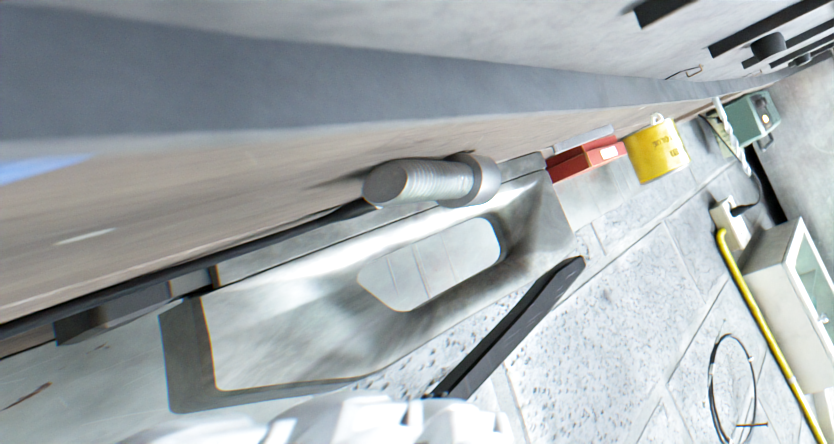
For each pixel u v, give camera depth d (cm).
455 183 17.5
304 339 18.2
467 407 9.6
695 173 96.0
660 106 43.3
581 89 13.8
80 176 7.9
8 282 11.8
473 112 8.1
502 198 28.4
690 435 51.4
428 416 9.2
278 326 17.9
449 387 21.1
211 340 16.9
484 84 8.8
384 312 20.1
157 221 11.4
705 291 74.7
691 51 20.2
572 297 45.4
